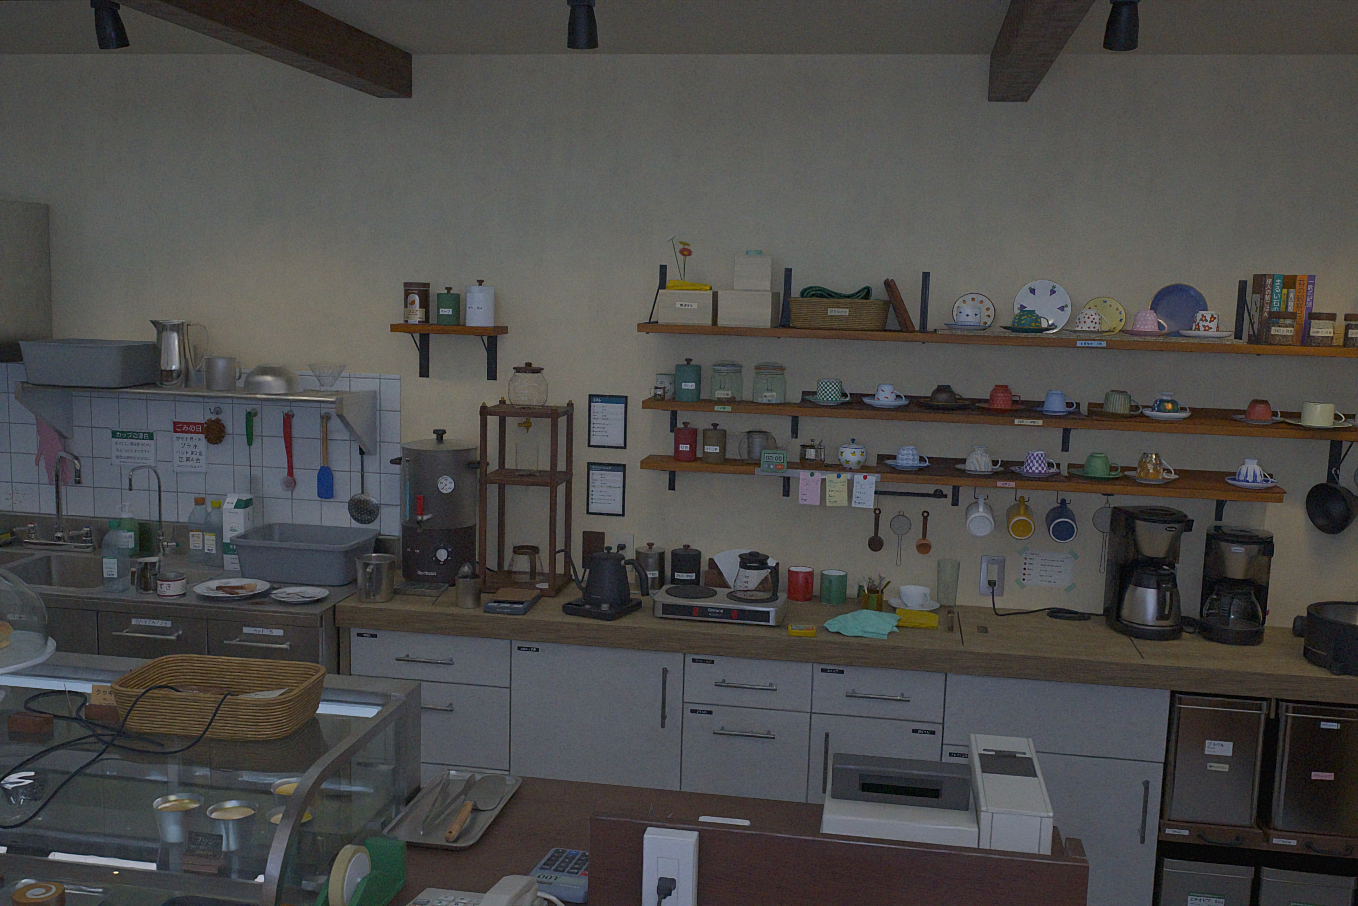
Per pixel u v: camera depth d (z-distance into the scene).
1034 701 3.395
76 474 4.022
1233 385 3.666
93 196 4.172
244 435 4.183
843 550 3.913
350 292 4.069
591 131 3.876
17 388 4.019
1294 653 3.450
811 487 3.747
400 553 4.154
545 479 3.809
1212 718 3.326
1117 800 3.393
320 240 4.063
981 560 3.842
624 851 1.812
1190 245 3.637
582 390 3.984
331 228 4.052
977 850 1.738
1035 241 3.705
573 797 2.254
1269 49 3.467
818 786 3.524
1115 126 3.629
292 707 1.981
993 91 3.484
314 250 4.070
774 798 3.549
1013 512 3.722
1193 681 3.301
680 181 3.851
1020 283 3.727
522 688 3.631
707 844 1.790
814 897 1.774
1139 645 3.485
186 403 4.203
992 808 1.828
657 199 3.870
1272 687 3.270
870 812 1.878
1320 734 3.286
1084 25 3.226
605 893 1.825
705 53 3.778
